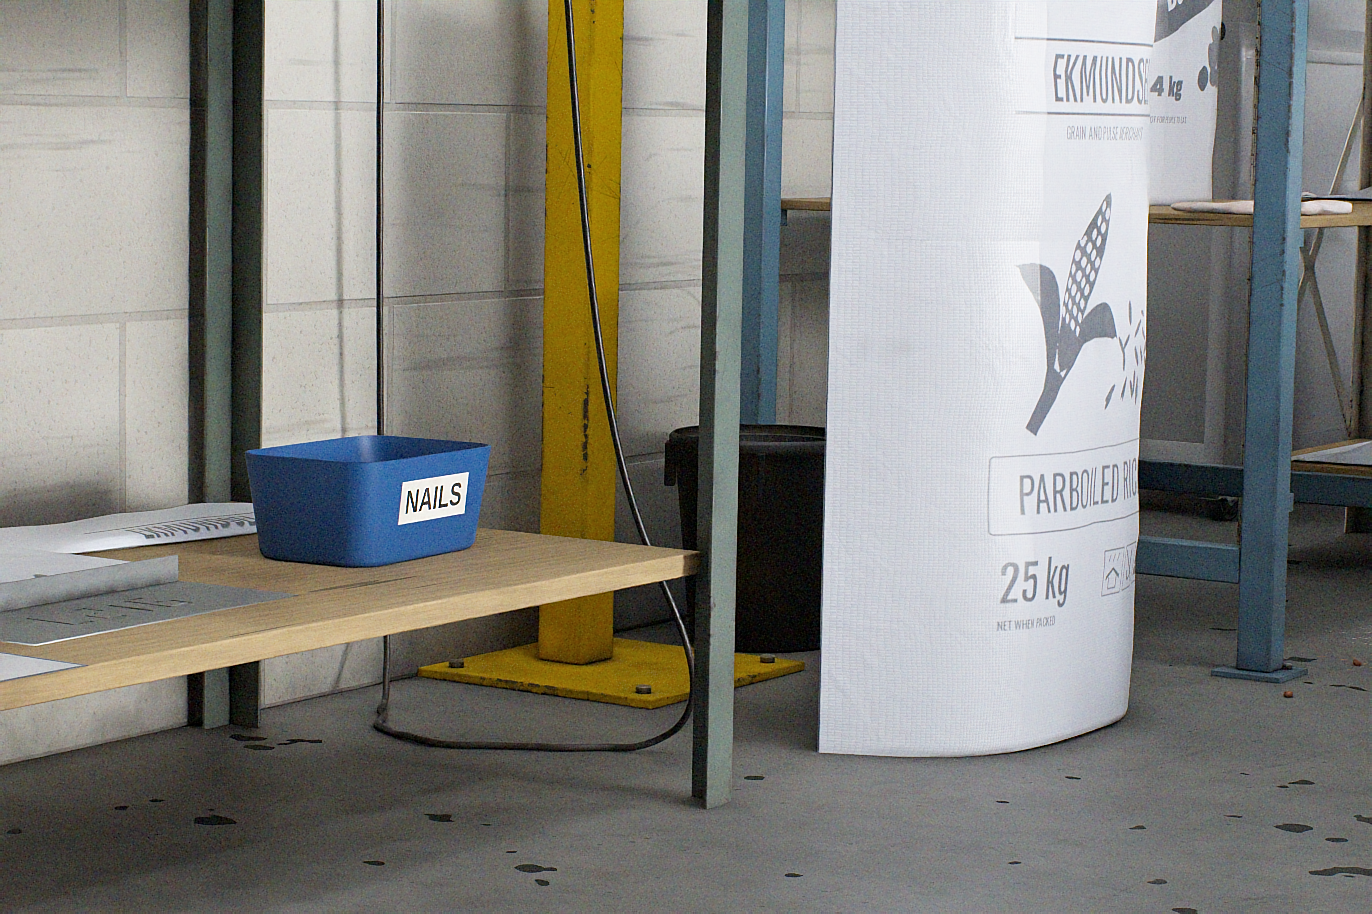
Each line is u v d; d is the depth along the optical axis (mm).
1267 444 3487
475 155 3438
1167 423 4925
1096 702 3165
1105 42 3066
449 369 3427
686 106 3771
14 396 2894
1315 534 4763
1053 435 3054
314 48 3205
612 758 3005
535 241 3540
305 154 3205
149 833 2658
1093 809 2823
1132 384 3180
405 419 3370
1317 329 5099
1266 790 2918
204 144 3080
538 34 3517
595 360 3425
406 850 2615
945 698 3029
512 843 2648
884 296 2998
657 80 3717
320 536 2668
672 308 3778
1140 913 2454
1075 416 3075
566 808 2785
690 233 3798
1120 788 2914
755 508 3577
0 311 2872
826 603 3037
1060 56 3012
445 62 3383
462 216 3427
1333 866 2623
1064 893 2513
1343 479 4258
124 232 2997
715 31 2769
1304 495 4290
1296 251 3484
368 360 3312
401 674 3396
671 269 3770
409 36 3329
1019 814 2796
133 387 3022
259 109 3057
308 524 2671
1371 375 4779
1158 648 3698
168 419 3066
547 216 3427
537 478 3576
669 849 2637
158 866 2544
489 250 3471
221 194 3070
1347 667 3593
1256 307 3482
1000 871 2582
